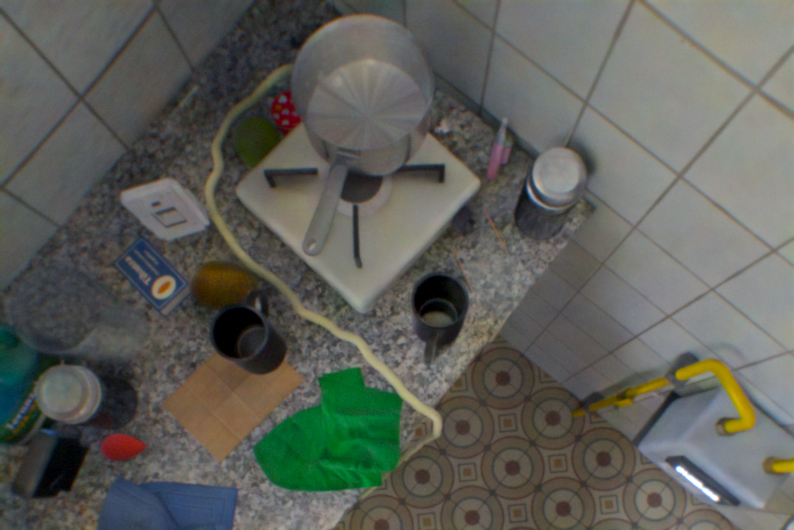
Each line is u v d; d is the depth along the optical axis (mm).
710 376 1056
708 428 991
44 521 838
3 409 722
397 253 791
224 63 813
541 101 746
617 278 994
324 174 798
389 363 848
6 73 627
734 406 993
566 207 752
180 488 835
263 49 858
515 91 764
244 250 859
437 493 1714
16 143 672
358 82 760
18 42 621
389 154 709
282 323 852
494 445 1721
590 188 833
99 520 810
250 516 837
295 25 878
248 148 804
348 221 794
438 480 1716
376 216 794
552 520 1708
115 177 794
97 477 841
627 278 971
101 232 840
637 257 898
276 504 837
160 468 841
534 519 1708
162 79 769
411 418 844
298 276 856
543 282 1214
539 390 1730
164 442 843
